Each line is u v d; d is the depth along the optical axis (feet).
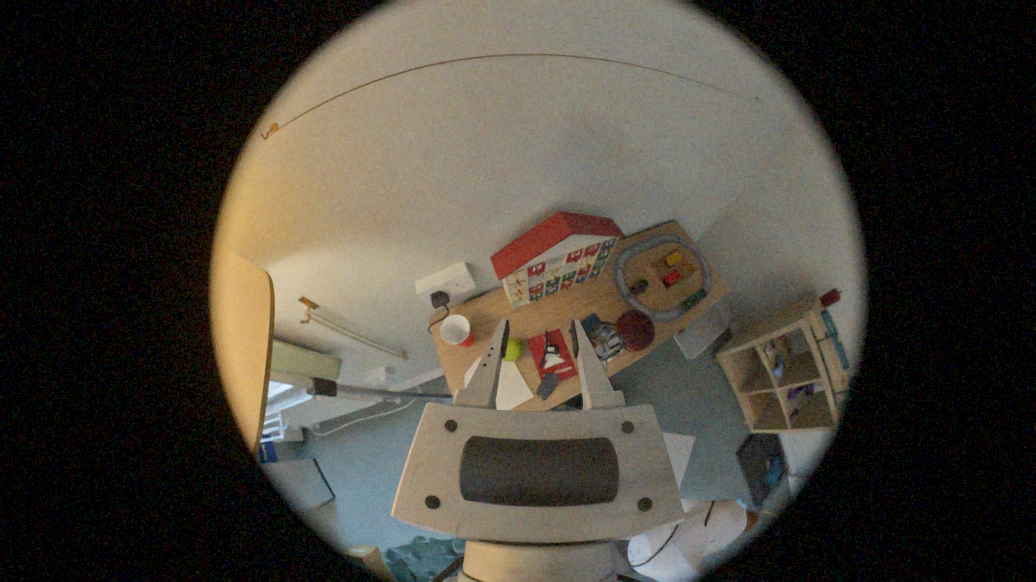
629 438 0.276
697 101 1.126
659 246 2.659
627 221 2.432
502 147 1.080
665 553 0.517
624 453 0.256
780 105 1.206
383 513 2.675
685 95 1.060
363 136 0.654
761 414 3.308
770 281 3.315
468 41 0.513
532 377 1.963
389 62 0.447
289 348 1.125
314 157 0.570
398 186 0.974
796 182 2.006
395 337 2.286
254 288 0.415
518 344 1.921
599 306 2.280
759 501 2.270
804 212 2.078
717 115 1.301
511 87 0.786
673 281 2.255
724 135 1.591
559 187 1.548
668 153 1.624
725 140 1.675
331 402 2.363
